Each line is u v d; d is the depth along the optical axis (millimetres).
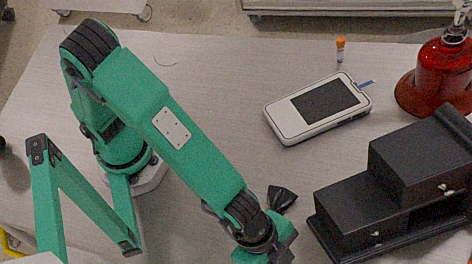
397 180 813
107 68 708
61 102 1435
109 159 1106
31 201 1292
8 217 1292
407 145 823
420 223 939
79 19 2982
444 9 2006
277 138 1139
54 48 1565
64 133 1371
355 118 1101
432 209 945
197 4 2697
